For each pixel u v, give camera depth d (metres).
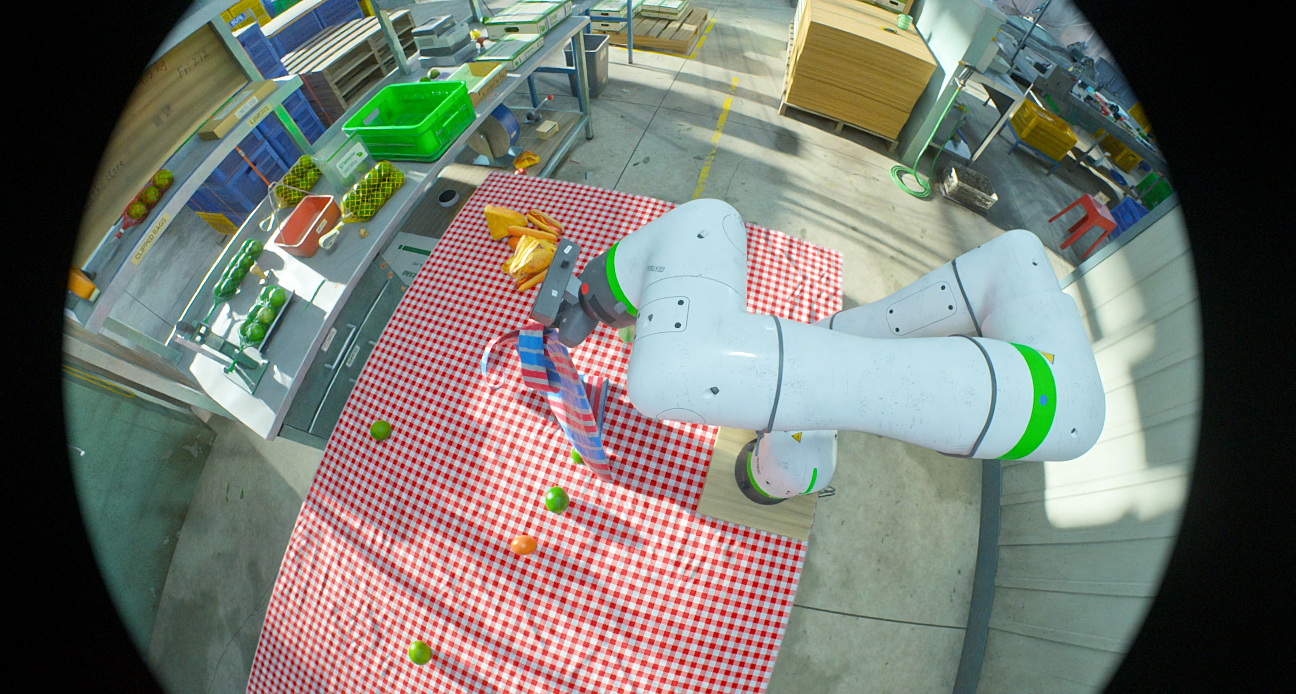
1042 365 0.246
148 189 0.546
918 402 0.270
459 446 0.855
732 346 0.290
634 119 2.485
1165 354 0.638
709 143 2.365
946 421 0.265
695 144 2.358
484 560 0.754
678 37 2.877
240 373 0.793
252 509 1.428
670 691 0.643
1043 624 0.836
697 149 2.334
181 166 0.654
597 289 0.436
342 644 0.653
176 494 1.317
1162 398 0.632
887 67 1.876
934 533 1.385
